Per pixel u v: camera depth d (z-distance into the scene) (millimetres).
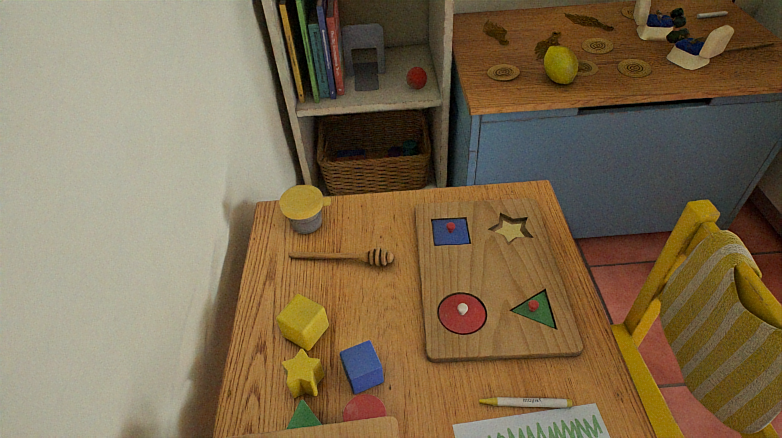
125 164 431
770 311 509
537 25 1143
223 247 666
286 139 1153
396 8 1202
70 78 363
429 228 664
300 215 643
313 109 1090
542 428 486
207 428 566
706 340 607
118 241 411
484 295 585
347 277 626
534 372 526
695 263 609
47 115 335
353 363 504
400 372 533
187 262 545
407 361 542
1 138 293
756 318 517
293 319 539
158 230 483
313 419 466
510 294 585
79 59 376
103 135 400
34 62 326
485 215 676
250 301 607
